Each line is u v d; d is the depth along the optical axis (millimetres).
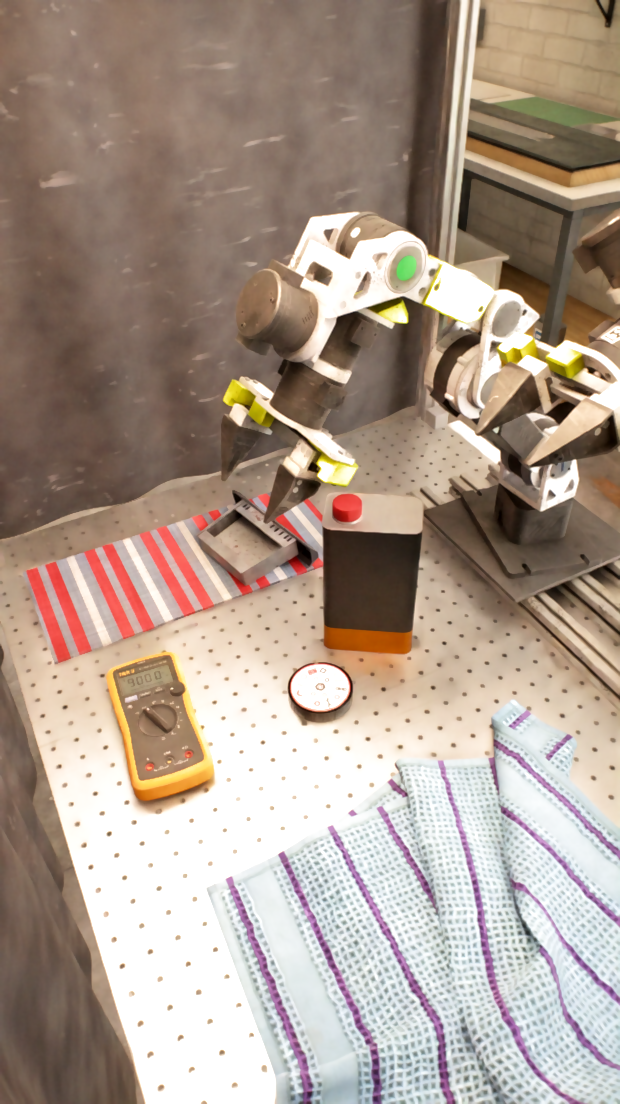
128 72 864
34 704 890
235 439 745
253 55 911
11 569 1070
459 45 972
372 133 1029
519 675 903
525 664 915
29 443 1060
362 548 829
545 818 747
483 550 1018
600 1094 552
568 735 822
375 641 922
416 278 652
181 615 987
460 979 641
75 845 757
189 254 1009
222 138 947
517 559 989
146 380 1098
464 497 1091
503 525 1028
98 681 914
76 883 1624
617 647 931
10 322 958
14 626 986
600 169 2231
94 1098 468
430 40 1002
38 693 902
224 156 961
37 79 818
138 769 778
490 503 1079
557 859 719
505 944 663
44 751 841
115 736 853
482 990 634
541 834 734
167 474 1212
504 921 677
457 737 840
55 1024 405
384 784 796
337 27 931
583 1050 598
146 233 978
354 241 650
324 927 687
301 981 655
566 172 2210
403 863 726
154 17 839
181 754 790
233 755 830
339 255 632
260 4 884
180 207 969
